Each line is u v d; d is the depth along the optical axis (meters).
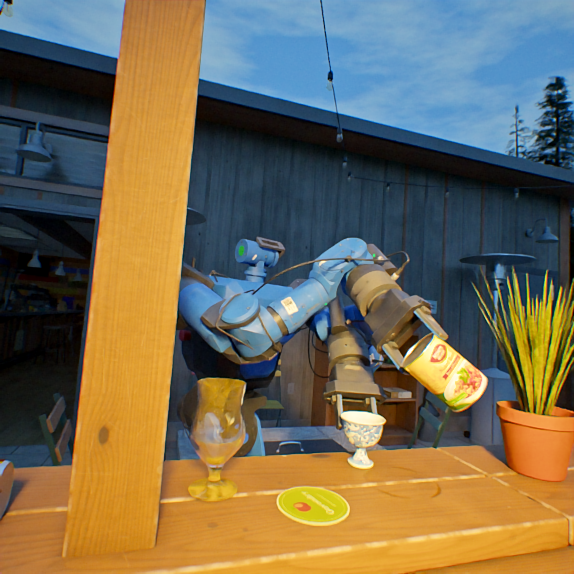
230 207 4.011
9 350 7.004
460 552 0.465
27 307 7.747
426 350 0.563
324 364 3.893
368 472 0.633
